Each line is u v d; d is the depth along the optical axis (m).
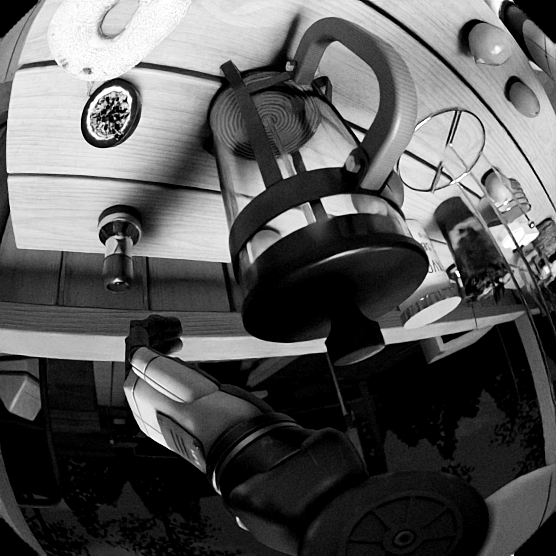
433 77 0.255
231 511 0.117
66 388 3.671
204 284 0.487
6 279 0.322
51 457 0.593
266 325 0.176
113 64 0.158
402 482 0.093
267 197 0.157
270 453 0.124
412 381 8.252
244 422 0.147
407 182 0.402
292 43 0.212
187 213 0.365
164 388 0.172
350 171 0.147
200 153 0.296
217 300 0.483
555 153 0.379
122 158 0.271
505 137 0.343
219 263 0.522
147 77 0.208
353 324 0.156
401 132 0.119
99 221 0.317
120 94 0.193
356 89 0.265
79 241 0.347
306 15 0.188
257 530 0.104
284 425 0.148
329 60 0.233
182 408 0.165
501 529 0.054
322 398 8.626
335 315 0.169
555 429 0.849
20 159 0.217
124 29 0.159
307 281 0.143
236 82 0.211
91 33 0.132
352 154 0.144
